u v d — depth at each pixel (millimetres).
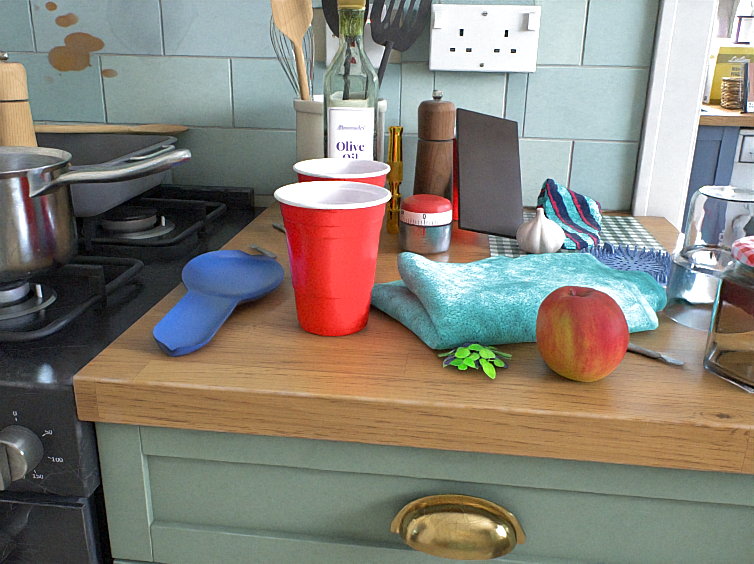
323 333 592
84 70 1065
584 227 921
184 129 1062
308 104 888
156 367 534
